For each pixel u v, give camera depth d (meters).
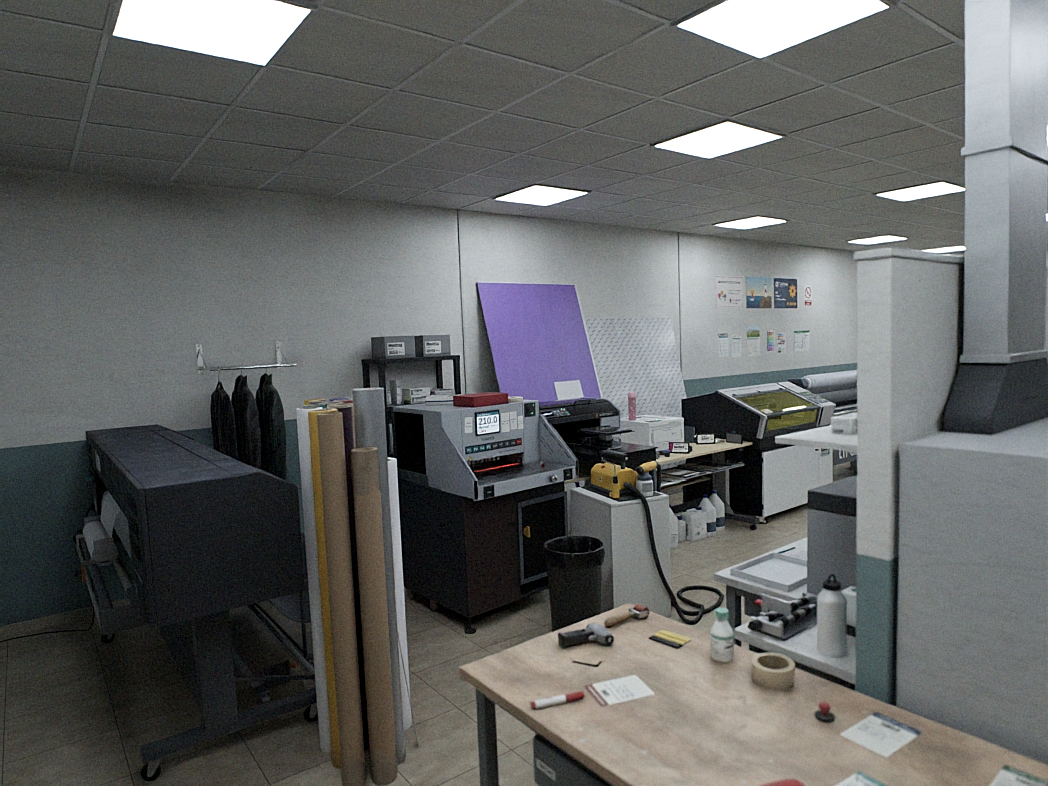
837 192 6.016
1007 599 1.395
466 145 4.168
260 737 3.058
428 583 4.374
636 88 3.319
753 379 9.068
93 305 4.482
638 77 3.178
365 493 2.595
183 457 3.051
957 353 1.766
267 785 2.713
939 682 1.516
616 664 1.826
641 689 1.687
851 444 1.677
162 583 2.428
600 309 7.303
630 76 3.162
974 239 1.695
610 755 1.425
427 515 4.312
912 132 4.217
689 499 6.811
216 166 4.417
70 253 4.390
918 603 1.541
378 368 5.388
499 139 4.078
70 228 4.384
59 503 4.410
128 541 3.045
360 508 2.601
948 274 1.711
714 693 1.656
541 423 4.646
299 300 5.325
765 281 9.136
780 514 6.482
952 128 4.154
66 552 4.444
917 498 1.526
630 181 5.316
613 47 2.836
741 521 6.062
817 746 1.423
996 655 1.419
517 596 4.295
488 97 3.367
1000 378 1.644
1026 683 1.377
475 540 4.059
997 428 1.623
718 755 1.409
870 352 1.571
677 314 8.072
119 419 4.603
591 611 3.642
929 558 1.515
